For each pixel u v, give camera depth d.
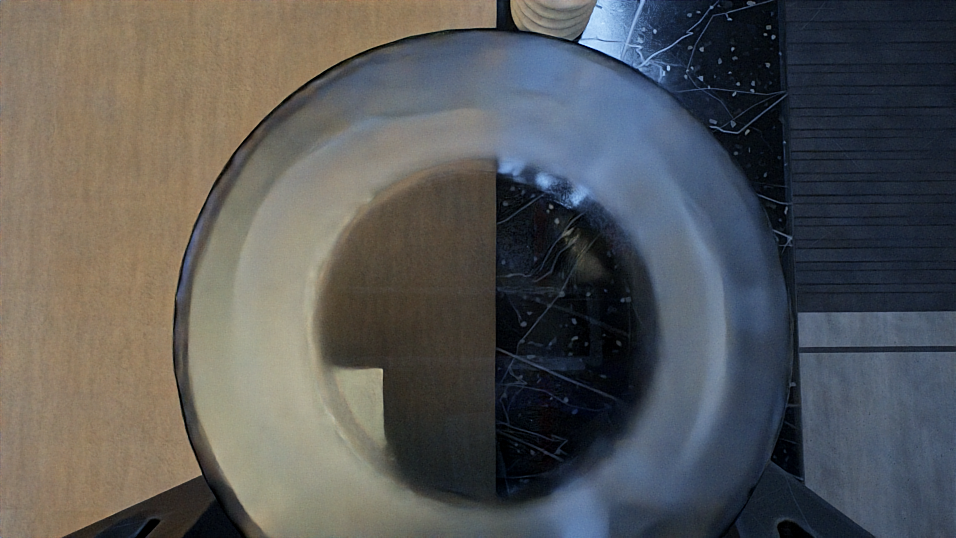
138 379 0.191
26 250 0.193
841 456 1.088
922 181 1.115
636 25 0.204
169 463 0.190
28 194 0.194
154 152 0.195
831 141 1.118
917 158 1.120
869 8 1.135
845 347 1.099
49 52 0.197
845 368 1.097
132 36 0.198
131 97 0.197
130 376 0.191
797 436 0.196
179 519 0.108
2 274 0.193
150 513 0.111
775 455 0.196
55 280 0.193
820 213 1.109
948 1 1.139
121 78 0.197
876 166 1.116
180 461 0.190
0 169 0.195
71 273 0.193
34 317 0.192
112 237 0.194
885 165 1.116
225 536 0.116
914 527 1.081
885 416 1.093
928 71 1.130
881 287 1.104
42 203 0.194
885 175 1.117
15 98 0.196
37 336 0.191
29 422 0.190
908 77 1.127
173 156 0.195
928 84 1.127
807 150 1.116
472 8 0.200
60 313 0.192
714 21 0.205
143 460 0.189
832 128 1.119
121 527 0.109
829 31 1.131
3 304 0.192
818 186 1.112
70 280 0.193
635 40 0.204
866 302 1.102
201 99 0.197
